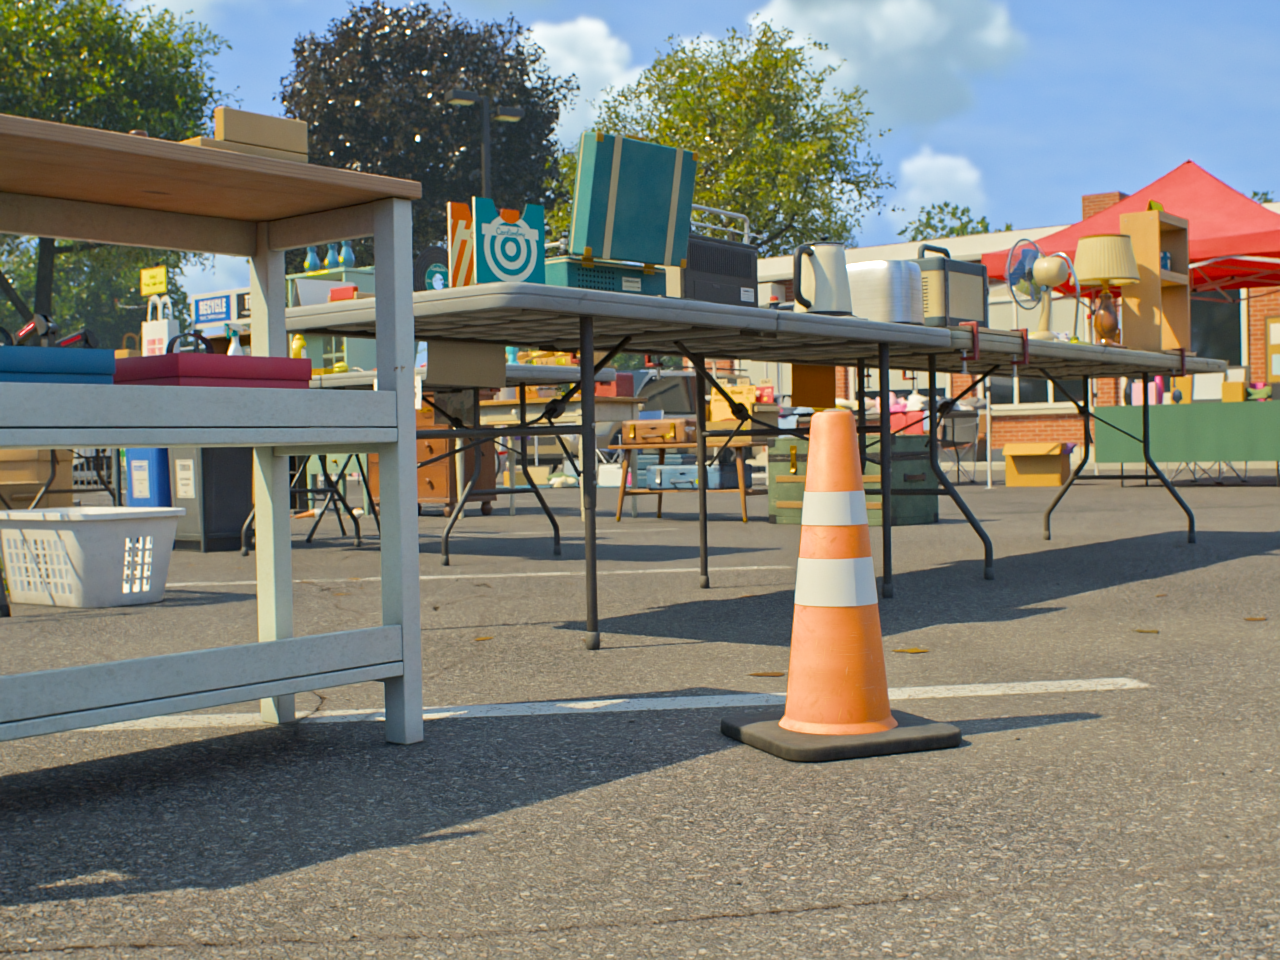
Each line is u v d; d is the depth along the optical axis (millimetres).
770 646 3127
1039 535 6725
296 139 1976
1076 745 2027
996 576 4674
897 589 4318
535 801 1770
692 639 3270
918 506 7935
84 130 1723
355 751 2091
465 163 46354
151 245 2164
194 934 1287
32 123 1672
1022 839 1550
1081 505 9878
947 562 5279
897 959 1193
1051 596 4023
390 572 2136
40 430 1694
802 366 5039
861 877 1427
